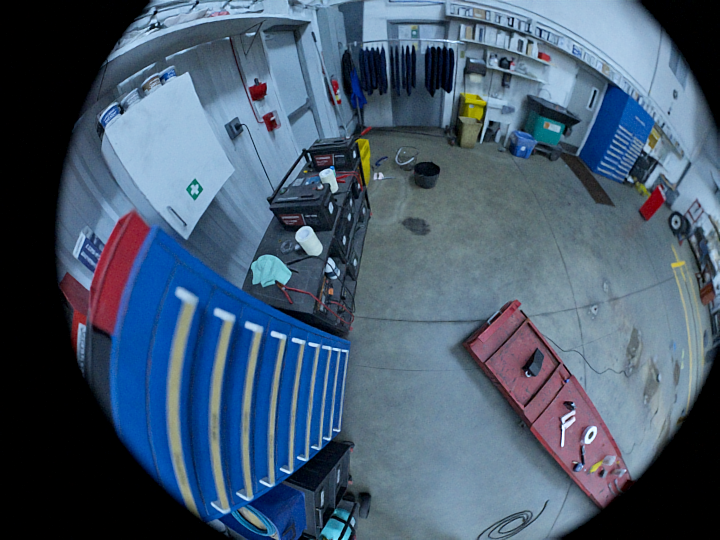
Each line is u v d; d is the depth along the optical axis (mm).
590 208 2111
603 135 2135
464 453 775
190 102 330
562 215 2033
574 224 1936
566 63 1597
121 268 83
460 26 1650
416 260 1778
